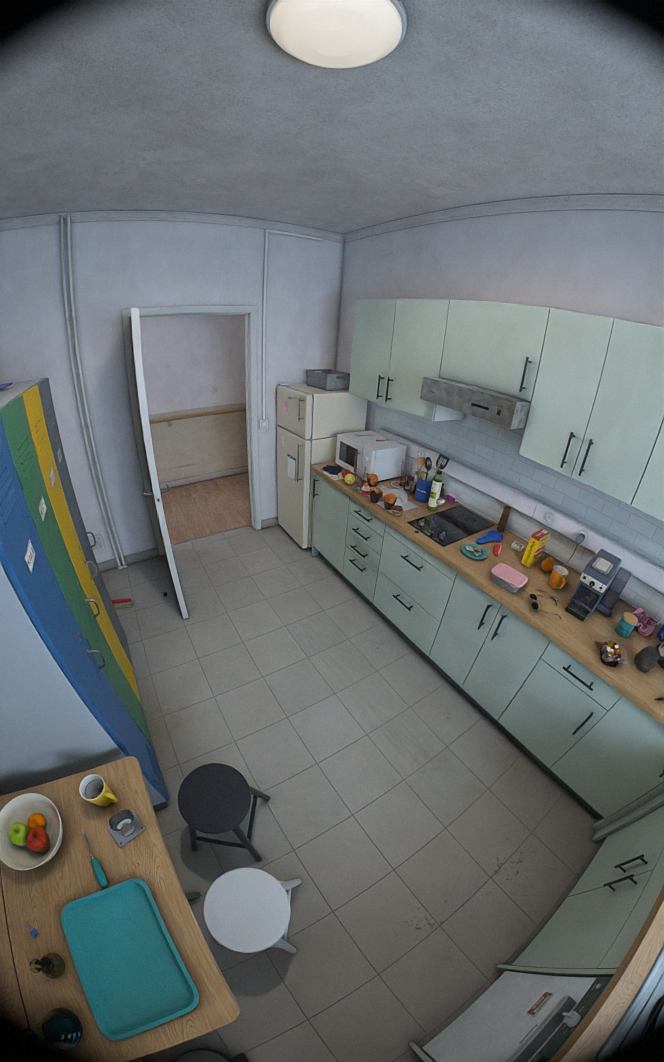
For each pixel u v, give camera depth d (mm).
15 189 966
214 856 1191
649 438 1077
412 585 2162
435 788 1549
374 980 778
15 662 673
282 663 2230
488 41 395
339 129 948
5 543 589
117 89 551
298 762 1658
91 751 940
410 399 2139
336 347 3137
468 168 1142
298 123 907
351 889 1119
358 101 754
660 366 961
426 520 2143
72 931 457
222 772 1199
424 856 1247
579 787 1328
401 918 1004
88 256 1705
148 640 2263
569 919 749
